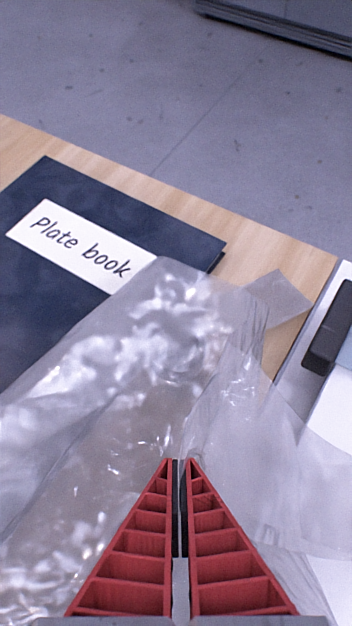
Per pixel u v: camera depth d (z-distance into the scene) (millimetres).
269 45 1965
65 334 366
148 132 1670
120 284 391
